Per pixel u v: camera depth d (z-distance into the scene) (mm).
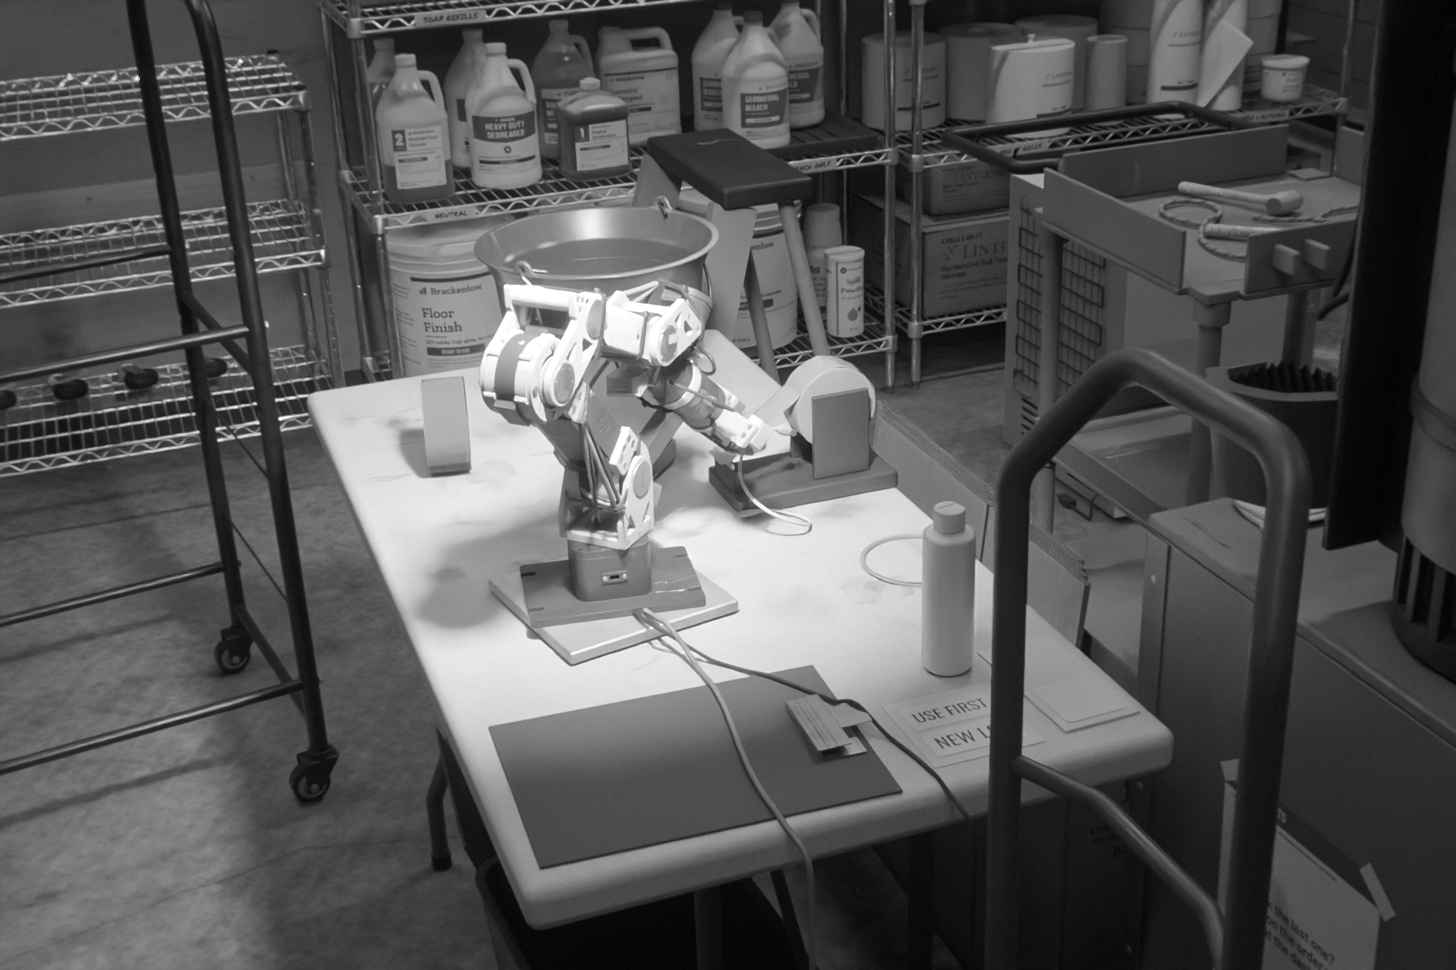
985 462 3991
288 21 4038
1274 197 2490
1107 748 1612
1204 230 2432
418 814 2840
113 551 3752
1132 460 2605
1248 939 1086
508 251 2382
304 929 2589
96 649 3371
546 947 2151
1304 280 2239
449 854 2700
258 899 2657
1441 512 1380
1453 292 1329
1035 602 2373
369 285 4331
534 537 2045
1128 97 4565
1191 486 2336
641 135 4237
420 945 2546
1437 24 1367
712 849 1500
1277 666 1012
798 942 1806
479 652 1809
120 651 3360
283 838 2795
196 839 2802
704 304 1921
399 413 2407
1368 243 1424
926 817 1561
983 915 2356
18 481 4106
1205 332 2246
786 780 1575
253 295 2543
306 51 4075
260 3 4003
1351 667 1457
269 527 3829
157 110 2859
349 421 2388
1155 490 2509
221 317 4237
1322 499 1532
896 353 4639
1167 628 1716
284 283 4258
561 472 2208
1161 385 1146
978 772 1581
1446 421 1352
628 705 1700
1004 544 1292
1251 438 1063
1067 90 4261
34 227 3999
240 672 3271
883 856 2670
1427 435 1387
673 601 1840
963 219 4352
